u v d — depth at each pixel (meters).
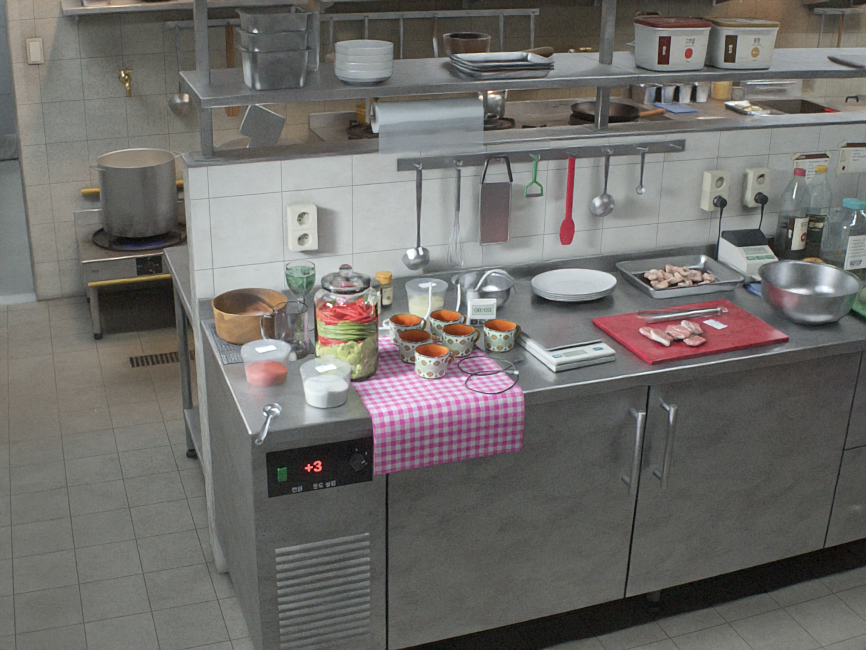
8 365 4.723
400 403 2.554
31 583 3.279
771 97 6.243
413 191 3.102
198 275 2.978
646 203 3.384
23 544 3.470
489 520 2.766
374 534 2.671
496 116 5.290
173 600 3.229
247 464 2.525
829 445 3.097
